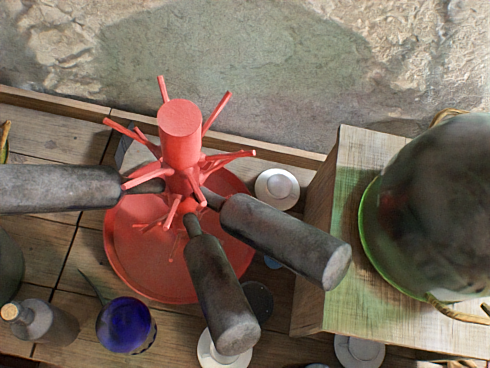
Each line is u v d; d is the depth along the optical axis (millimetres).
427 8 666
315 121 1000
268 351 937
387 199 620
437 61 763
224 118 1047
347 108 933
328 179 885
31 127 1080
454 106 860
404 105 887
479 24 673
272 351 938
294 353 943
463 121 576
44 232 978
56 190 594
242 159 1121
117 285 952
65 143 1074
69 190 606
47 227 984
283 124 1033
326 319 685
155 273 966
